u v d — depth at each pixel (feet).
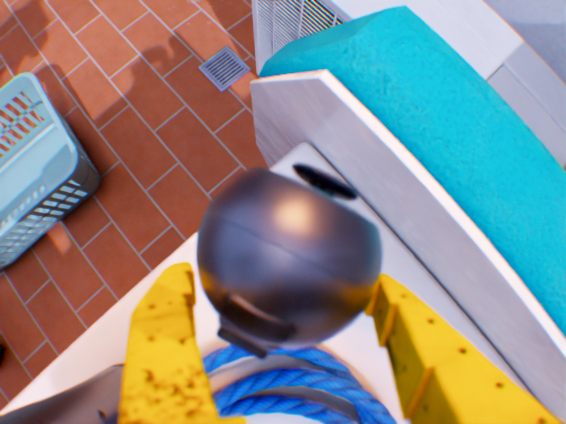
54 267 3.524
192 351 0.204
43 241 3.566
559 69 2.014
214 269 0.226
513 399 0.171
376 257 0.235
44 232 3.498
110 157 3.732
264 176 0.236
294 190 0.222
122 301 0.641
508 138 0.370
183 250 0.657
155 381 0.180
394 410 0.613
